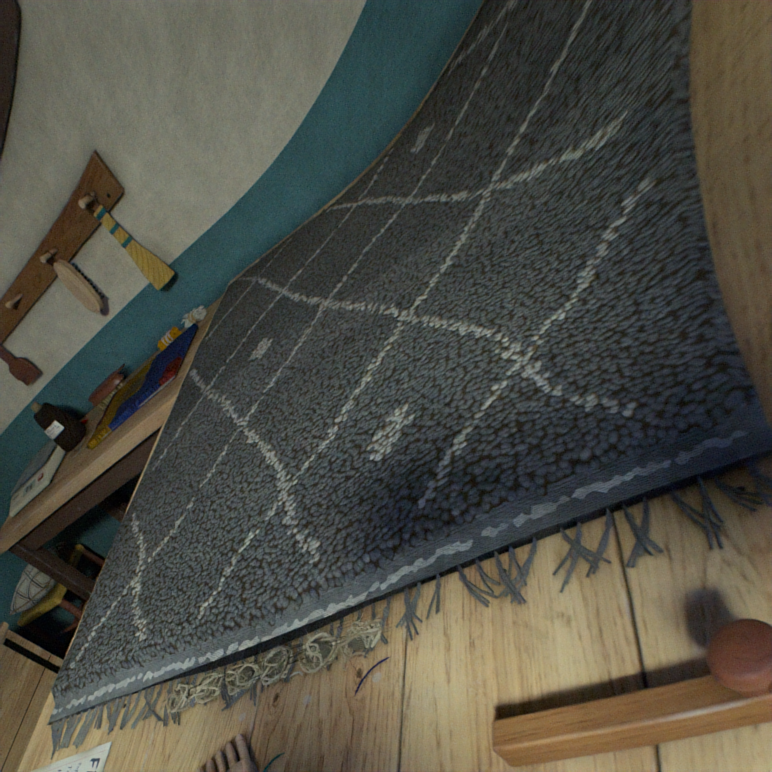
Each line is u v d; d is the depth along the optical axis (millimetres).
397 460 589
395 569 531
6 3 1353
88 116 1421
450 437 548
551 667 387
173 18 1304
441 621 471
